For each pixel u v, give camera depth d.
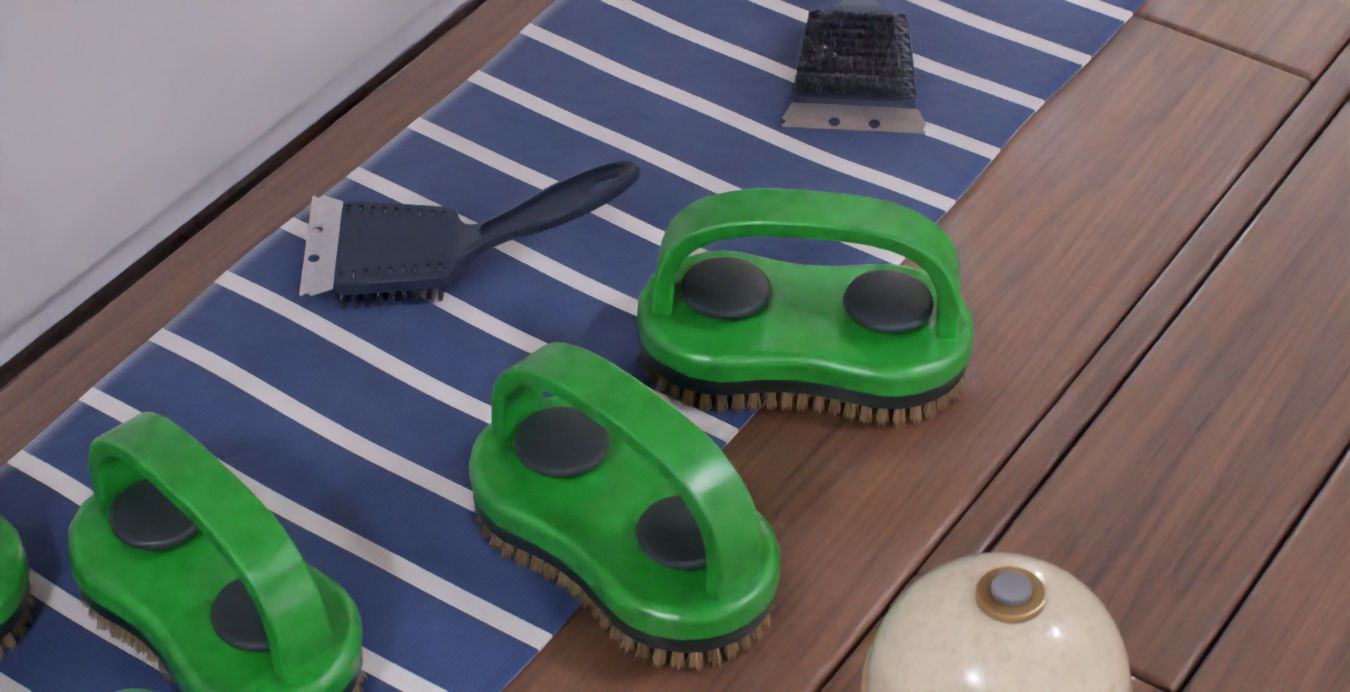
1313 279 1.588
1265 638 1.380
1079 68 1.737
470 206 1.634
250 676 1.303
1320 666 1.366
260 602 1.271
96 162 1.642
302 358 1.534
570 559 1.373
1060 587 1.074
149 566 1.356
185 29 1.663
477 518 1.434
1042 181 1.655
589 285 1.581
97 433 1.486
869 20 1.710
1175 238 1.616
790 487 1.461
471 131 1.686
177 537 1.353
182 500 1.289
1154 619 1.390
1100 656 1.063
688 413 1.499
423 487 1.458
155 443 1.319
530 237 1.613
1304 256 1.604
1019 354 1.540
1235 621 1.389
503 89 1.718
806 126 1.689
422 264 1.562
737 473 1.325
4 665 1.363
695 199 1.639
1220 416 1.502
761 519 1.384
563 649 1.375
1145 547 1.428
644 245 1.607
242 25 1.710
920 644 1.065
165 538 1.351
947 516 1.445
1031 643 1.052
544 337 1.547
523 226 1.556
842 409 1.506
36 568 1.413
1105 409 1.507
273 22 1.736
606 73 1.733
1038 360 1.536
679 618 1.335
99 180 1.651
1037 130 1.693
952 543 1.430
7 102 1.551
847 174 1.656
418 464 1.471
